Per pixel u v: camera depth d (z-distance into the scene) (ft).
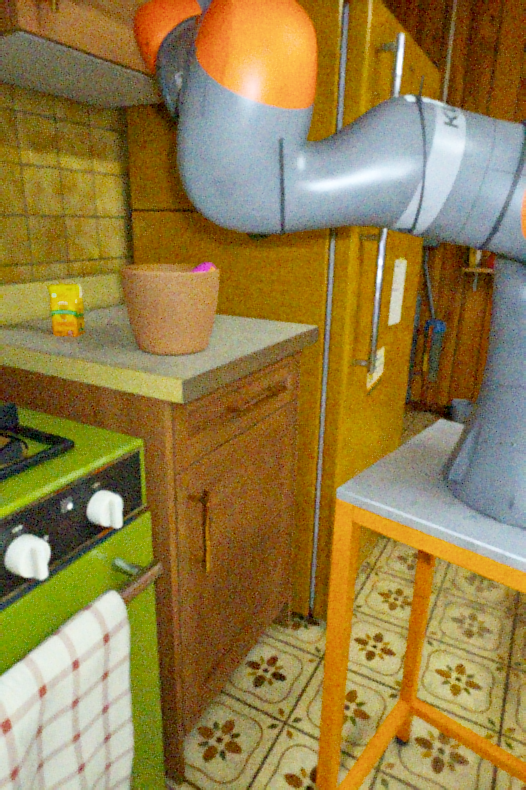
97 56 3.078
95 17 3.002
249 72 1.563
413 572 6.013
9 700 1.583
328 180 1.792
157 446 2.928
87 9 2.947
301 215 1.861
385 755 3.946
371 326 4.174
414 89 4.631
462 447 2.403
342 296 4.102
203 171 1.757
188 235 4.630
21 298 4.040
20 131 3.885
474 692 4.491
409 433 9.963
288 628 5.143
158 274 2.931
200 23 1.703
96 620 1.885
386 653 4.878
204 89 1.626
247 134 1.653
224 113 1.625
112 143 4.668
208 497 3.100
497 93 9.068
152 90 3.869
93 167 4.530
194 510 3.261
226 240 4.462
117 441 2.268
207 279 3.060
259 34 1.536
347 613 2.594
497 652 4.914
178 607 3.285
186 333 3.107
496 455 2.202
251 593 4.237
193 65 1.662
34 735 1.671
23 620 1.855
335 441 4.473
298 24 1.581
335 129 3.812
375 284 4.068
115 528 2.304
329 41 3.657
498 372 2.214
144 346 3.180
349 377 4.374
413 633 3.699
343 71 3.702
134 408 2.935
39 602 1.907
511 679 4.626
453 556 2.116
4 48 2.955
